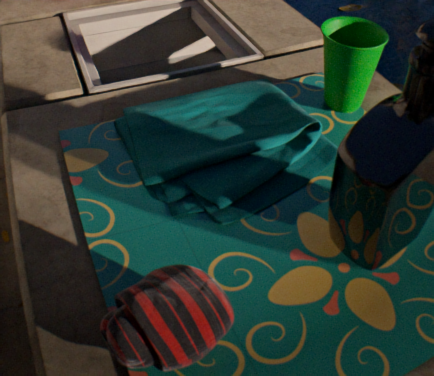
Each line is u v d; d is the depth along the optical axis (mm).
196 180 487
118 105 633
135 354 284
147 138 543
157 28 939
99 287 385
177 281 328
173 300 310
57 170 521
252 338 334
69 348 328
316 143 531
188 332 297
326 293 368
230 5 911
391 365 296
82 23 882
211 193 468
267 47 766
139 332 295
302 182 491
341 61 559
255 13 878
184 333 296
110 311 324
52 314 357
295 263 400
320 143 529
